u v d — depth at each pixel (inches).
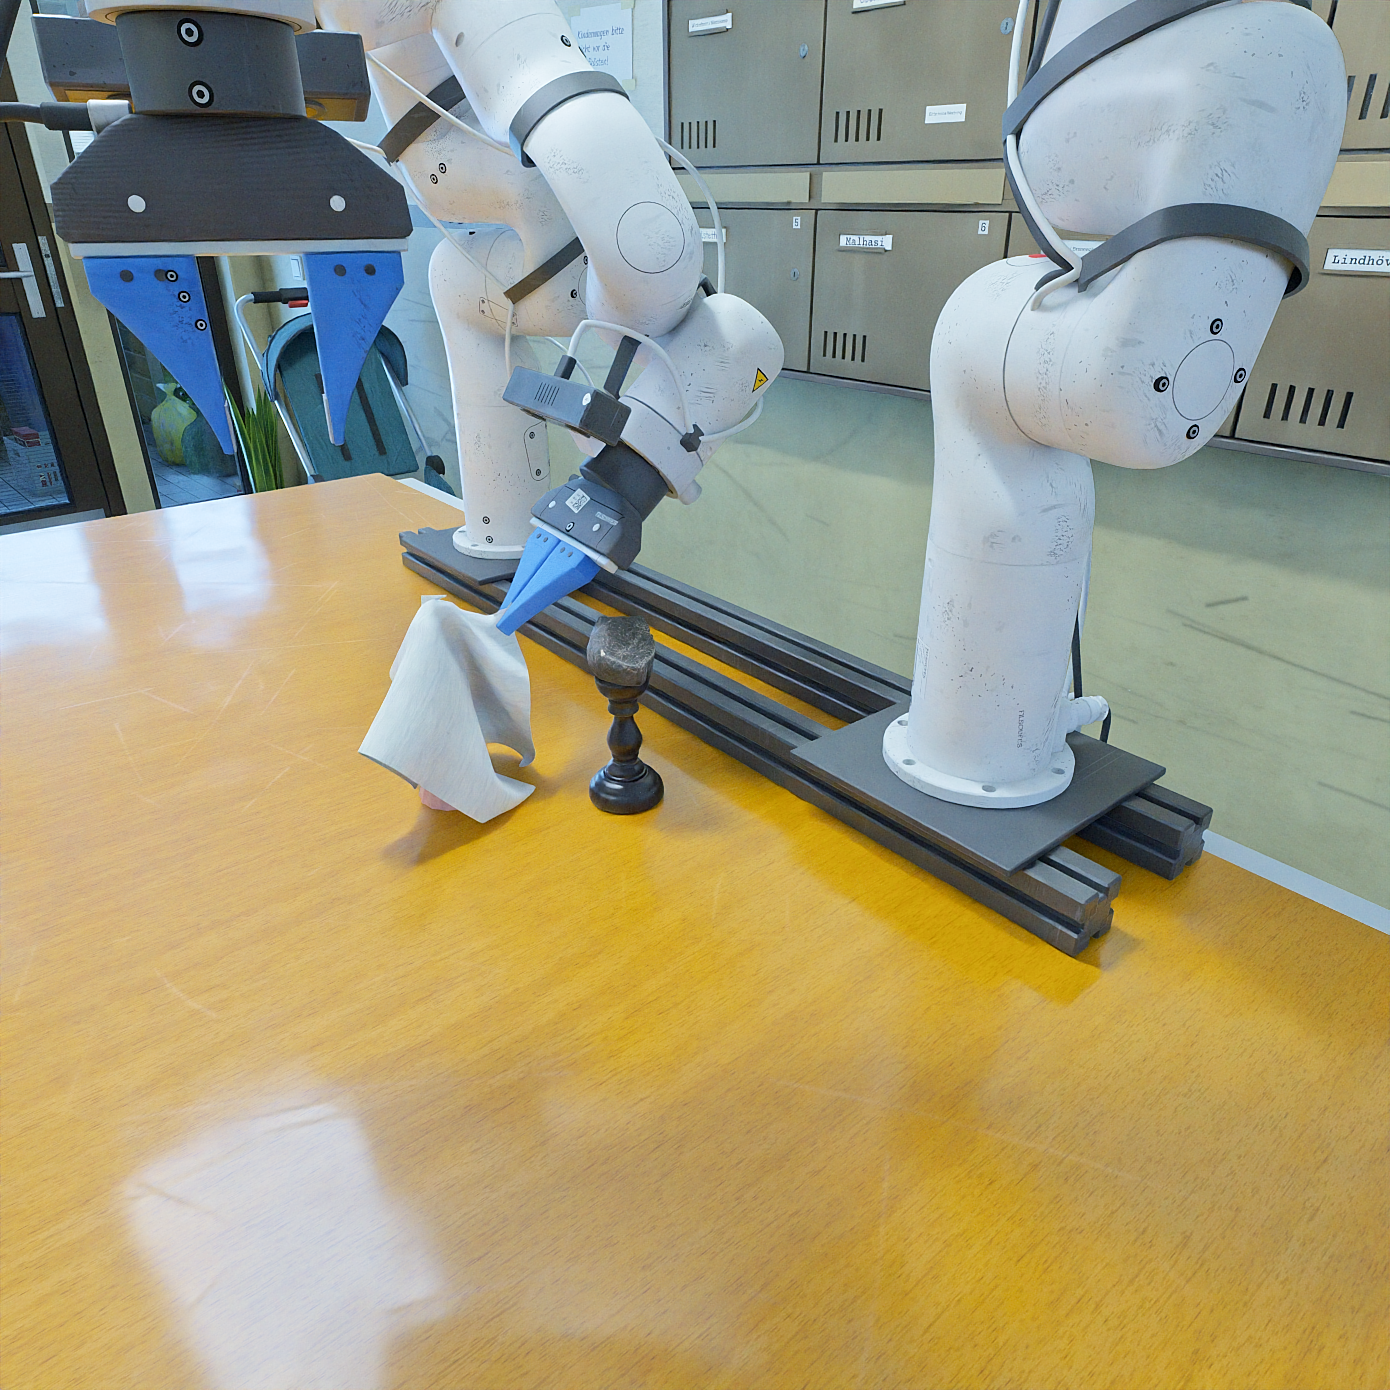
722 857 25.93
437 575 43.56
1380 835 59.37
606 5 83.82
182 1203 17.03
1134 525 64.52
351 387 16.70
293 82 14.45
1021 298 20.18
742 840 26.61
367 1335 15.06
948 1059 19.87
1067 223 20.91
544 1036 20.41
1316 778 61.06
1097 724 70.89
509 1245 16.35
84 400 141.07
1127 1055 19.97
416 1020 20.80
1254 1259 16.14
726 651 36.32
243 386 157.86
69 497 144.38
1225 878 25.14
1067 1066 19.71
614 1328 15.15
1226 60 16.46
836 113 64.60
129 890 24.68
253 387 155.50
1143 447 18.78
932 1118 18.60
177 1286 15.73
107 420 143.46
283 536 50.25
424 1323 15.22
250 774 29.62
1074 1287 15.72
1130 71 17.91
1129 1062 19.81
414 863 25.69
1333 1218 16.79
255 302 118.81
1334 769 60.13
